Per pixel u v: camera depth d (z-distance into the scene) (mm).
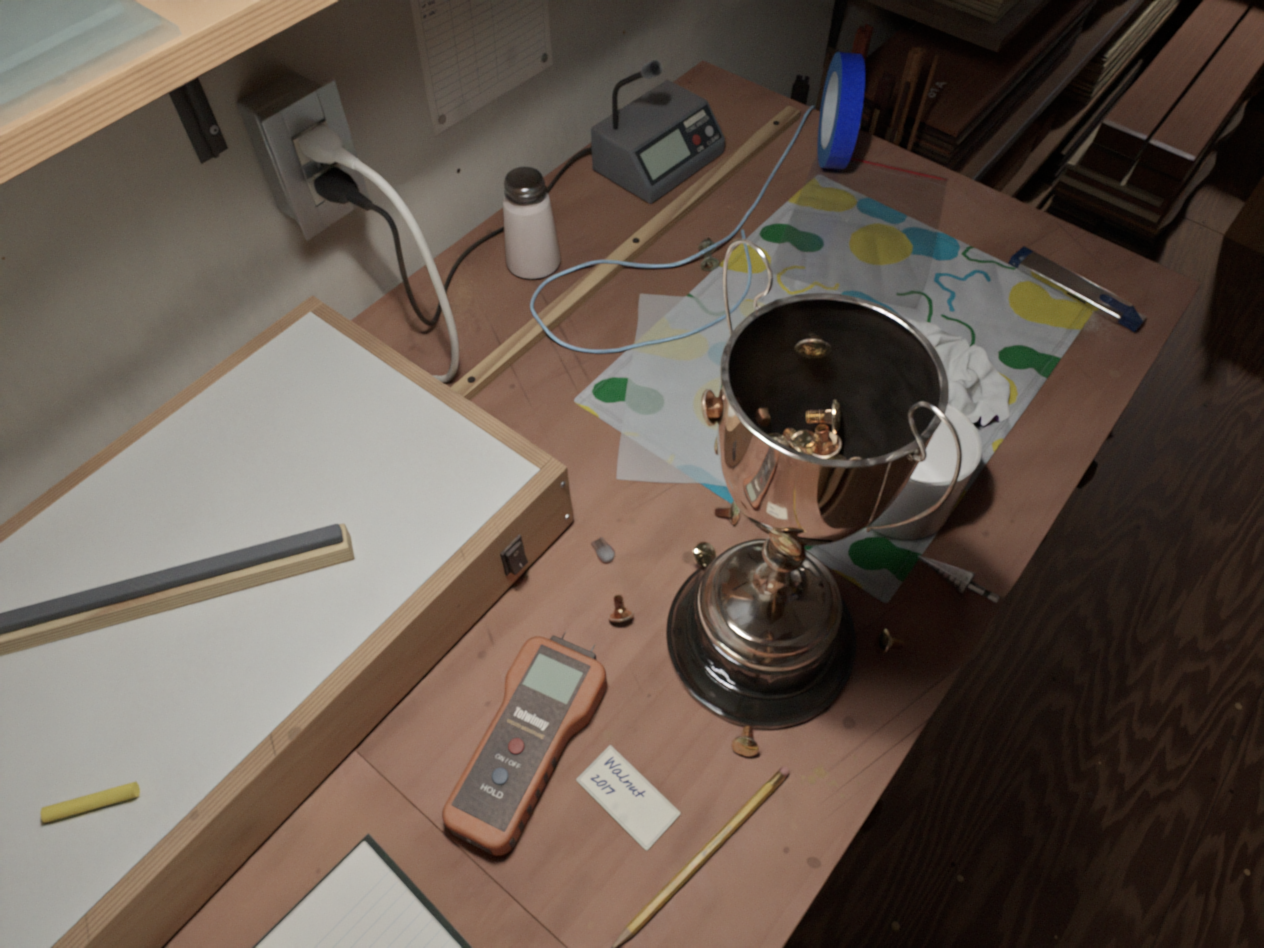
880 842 1467
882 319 471
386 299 911
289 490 677
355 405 722
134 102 403
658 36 1068
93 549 648
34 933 507
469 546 649
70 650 604
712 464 794
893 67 1477
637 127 977
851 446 535
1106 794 1509
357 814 628
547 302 908
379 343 759
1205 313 2141
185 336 760
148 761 562
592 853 613
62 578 635
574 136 1043
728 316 498
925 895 1421
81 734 572
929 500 694
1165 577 1741
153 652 604
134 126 629
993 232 968
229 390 731
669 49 1100
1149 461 1896
